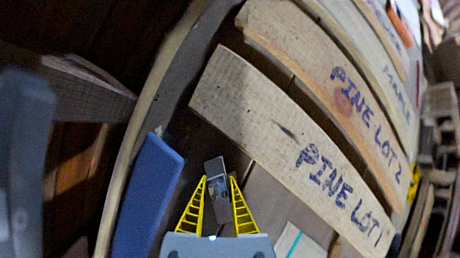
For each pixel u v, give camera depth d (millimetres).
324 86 200
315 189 211
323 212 214
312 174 209
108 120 181
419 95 211
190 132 225
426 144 932
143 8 267
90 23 154
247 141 205
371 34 189
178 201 233
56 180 209
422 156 990
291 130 205
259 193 233
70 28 118
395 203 219
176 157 212
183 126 224
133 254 221
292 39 194
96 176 398
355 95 200
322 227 239
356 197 213
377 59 194
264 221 236
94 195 418
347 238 219
